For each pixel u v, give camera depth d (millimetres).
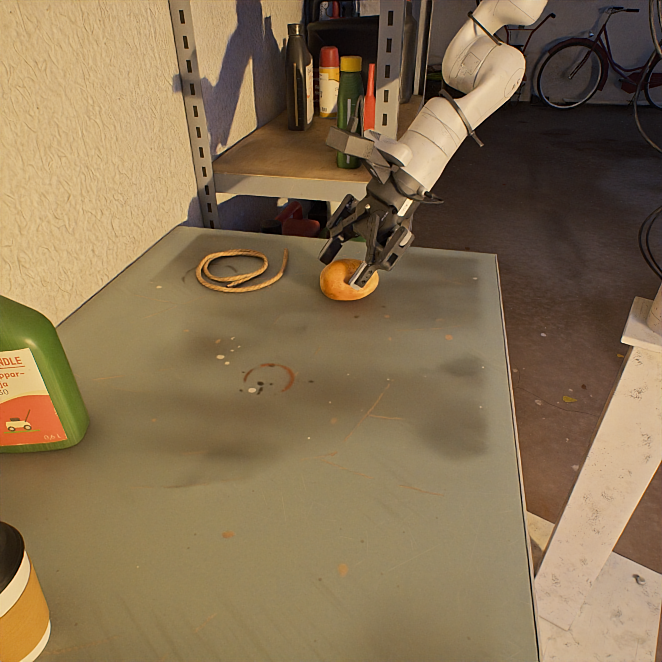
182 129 959
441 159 662
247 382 591
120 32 750
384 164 646
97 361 625
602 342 2093
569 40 5504
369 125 1281
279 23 1404
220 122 1116
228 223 1227
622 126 5230
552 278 2549
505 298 2390
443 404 558
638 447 831
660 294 732
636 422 812
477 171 4006
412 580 393
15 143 591
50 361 457
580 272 2600
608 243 2887
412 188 662
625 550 1326
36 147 622
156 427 531
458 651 351
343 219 757
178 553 413
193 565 405
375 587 389
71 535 427
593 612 1184
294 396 570
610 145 4623
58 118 651
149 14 814
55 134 649
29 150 612
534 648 353
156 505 452
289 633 362
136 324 693
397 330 677
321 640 358
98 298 751
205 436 520
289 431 525
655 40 600
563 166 4102
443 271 816
